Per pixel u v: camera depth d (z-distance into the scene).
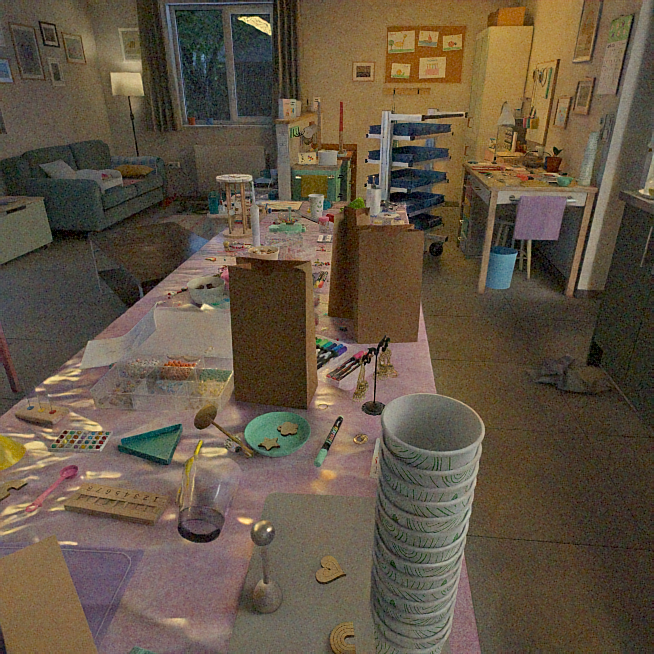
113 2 5.790
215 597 0.622
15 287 3.737
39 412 0.961
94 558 0.671
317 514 0.741
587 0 3.534
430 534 0.390
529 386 2.478
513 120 3.965
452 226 5.438
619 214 3.271
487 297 3.554
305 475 0.820
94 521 0.732
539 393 2.420
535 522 1.694
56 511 0.750
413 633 0.445
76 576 0.647
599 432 2.143
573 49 3.784
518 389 2.453
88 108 5.915
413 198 4.389
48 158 4.854
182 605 0.613
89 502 0.751
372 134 3.770
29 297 3.555
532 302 3.469
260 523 0.562
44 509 0.754
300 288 0.895
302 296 0.900
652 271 1.996
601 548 1.597
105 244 3.189
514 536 1.641
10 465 0.839
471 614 0.603
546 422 2.208
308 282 0.957
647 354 2.084
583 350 2.824
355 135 6.134
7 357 2.343
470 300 3.503
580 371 2.611
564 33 3.991
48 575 0.642
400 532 0.402
